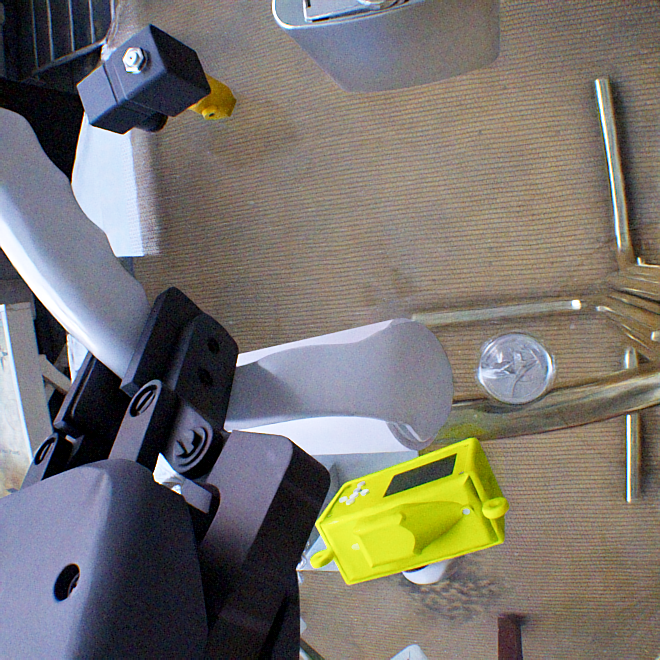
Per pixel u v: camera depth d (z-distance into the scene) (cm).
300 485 8.6
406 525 23.9
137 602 6.2
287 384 15.1
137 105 25.0
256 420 15.0
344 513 27.0
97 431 13.9
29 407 77.2
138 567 6.4
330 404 14.5
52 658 5.5
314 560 26.7
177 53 24.2
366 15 18.6
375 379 15.1
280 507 8.2
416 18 19.0
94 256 13.1
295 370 15.3
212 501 11.3
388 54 22.3
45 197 12.2
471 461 25.3
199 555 8.2
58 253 12.5
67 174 115.3
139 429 10.7
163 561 6.8
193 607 6.8
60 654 5.5
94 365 14.7
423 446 17.5
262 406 15.1
